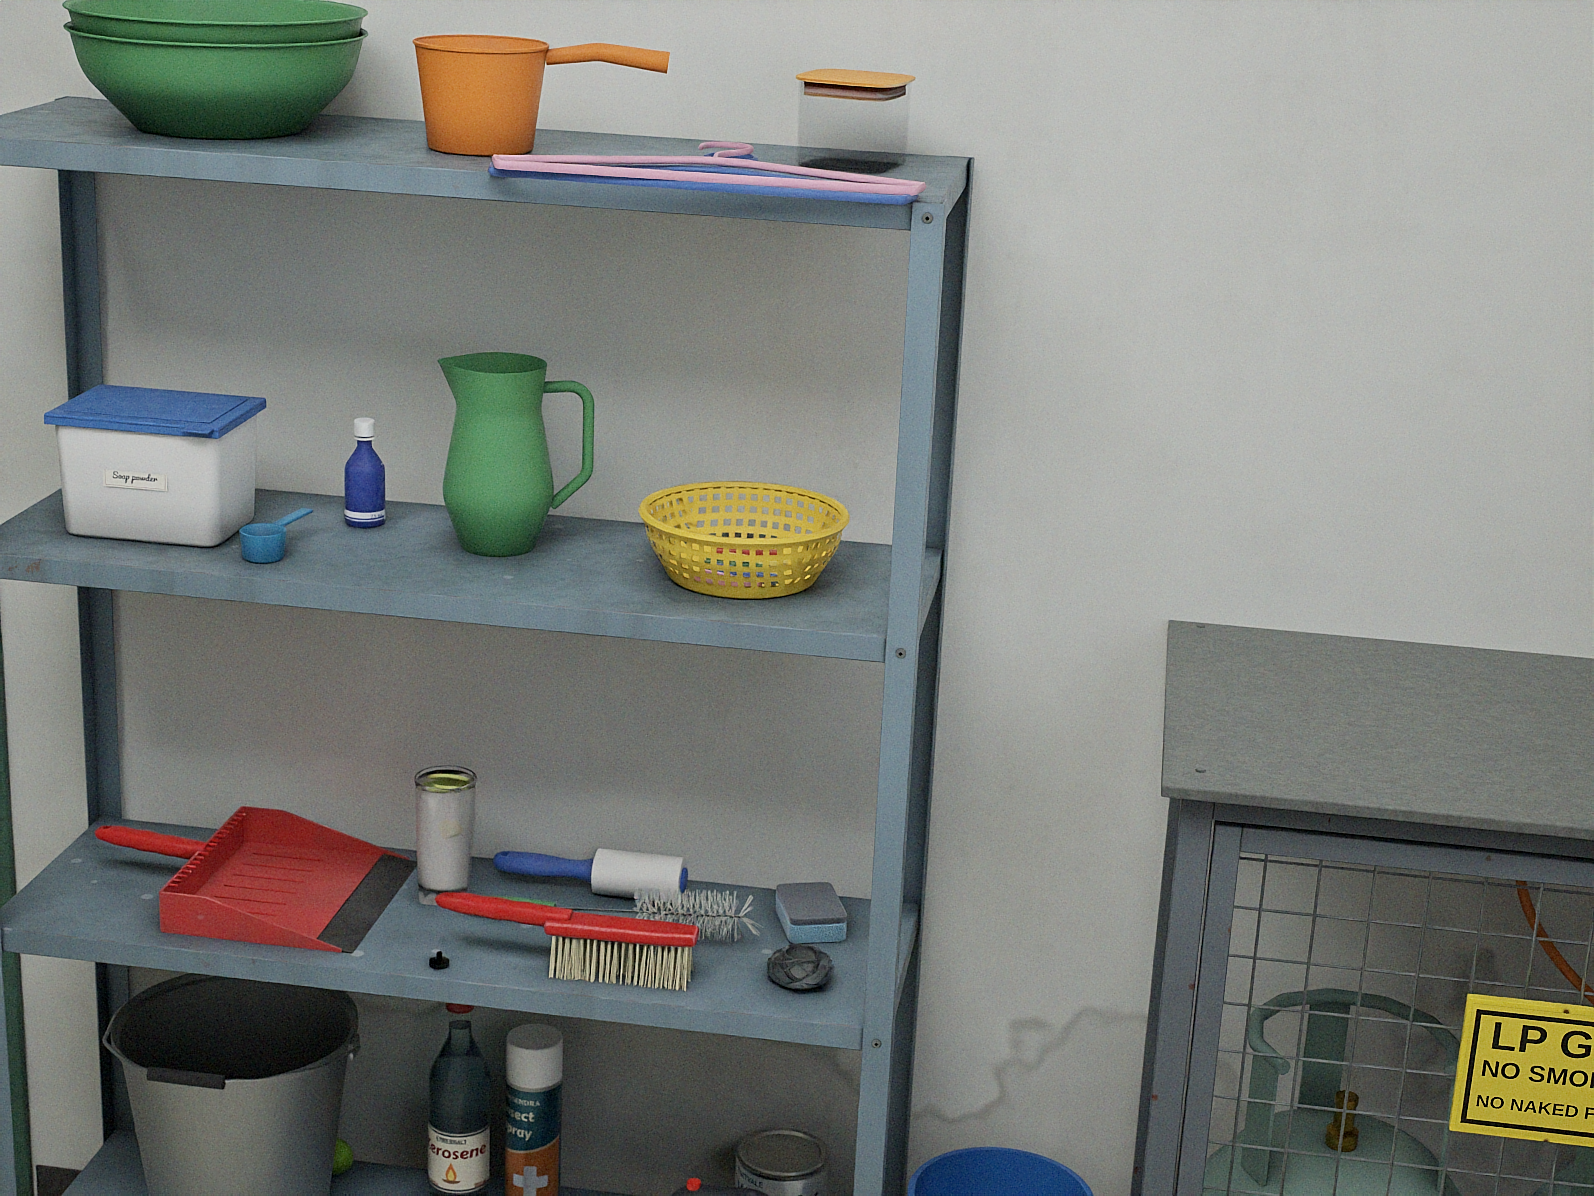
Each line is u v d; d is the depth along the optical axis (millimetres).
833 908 2750
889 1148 2946
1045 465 2682
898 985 2646
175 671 2916
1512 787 2285
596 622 2463
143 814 2980
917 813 2812
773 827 2859
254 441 2657
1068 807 2797
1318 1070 2700
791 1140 2919
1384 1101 2846
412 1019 3009
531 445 2576
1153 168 2570
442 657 2859
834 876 2866
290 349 2774
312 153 2397
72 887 2780
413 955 2660
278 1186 2809
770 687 2808
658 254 2677
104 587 2534
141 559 2544
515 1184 2925
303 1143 2810
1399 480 2628
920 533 2379
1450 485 2622
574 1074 2997
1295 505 2654
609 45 2442
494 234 2698
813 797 2841
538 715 2862
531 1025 2921
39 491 2873
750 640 2444
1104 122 2563
